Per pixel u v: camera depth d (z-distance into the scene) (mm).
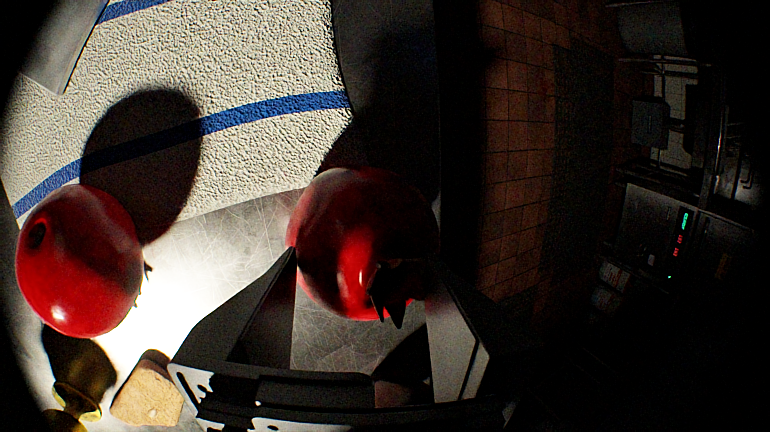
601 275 2303
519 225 1594
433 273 125
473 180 1366
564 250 1887
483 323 86
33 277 66
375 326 257
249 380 62
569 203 1737
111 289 99
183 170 160
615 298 2171
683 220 1328
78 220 89
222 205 177
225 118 161
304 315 227
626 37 1481
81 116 116
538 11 1198
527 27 1207
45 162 109
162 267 172
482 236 1502
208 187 170
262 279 109
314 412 55
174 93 142
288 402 58
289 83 169
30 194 107
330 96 181
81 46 97
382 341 266
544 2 1192
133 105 132
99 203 104
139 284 124
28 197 107
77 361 153
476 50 1156
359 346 259
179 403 193
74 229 85
